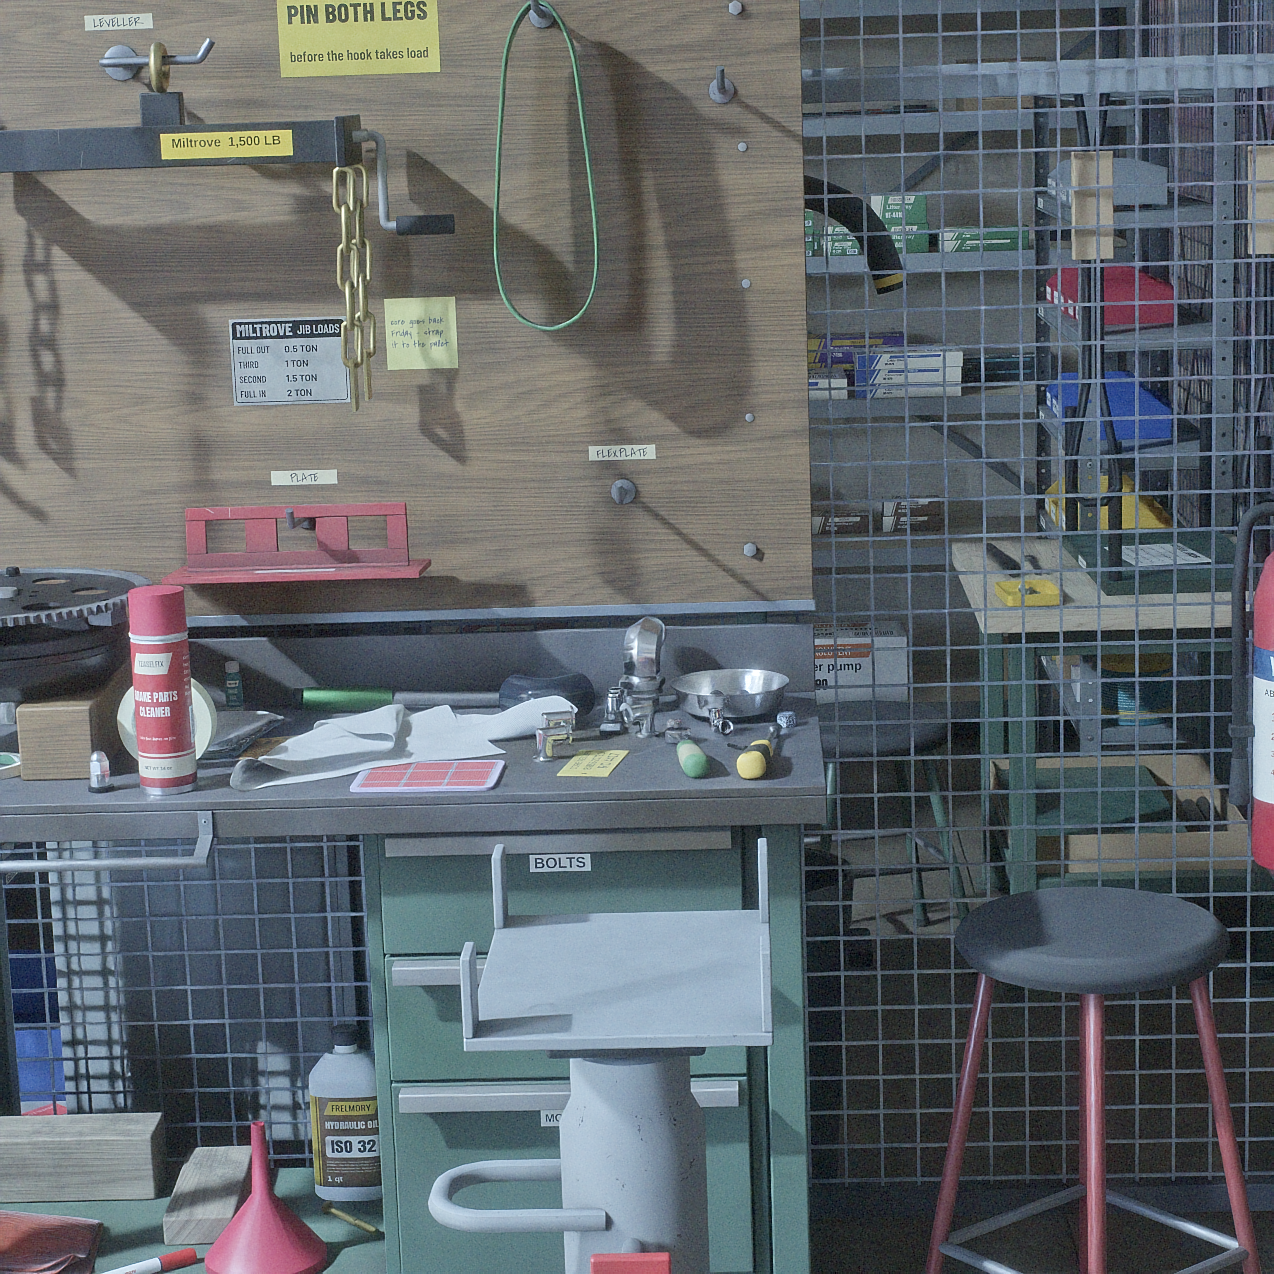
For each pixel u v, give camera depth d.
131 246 3.597
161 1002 3.977
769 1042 2.003
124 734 3.377
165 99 3.437
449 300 3.595
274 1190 3.731
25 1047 4.188
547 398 3.615
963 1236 3.548
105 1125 3.738
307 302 3.603
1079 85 3.654
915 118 6.595
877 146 7.073
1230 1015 4.931
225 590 3.680
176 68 3.551
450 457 3.634
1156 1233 4.034
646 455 3.624
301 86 3.550
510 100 3.544
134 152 3.444
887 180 7.088
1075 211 3.707
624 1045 2.008
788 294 3.578
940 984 5.151
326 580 3.672
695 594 3.657
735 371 3.599
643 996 2.091
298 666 3.696
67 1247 3.535
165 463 3.650
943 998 5.074
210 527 3.664
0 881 3.818
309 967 3.958
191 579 3.519
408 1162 3.352
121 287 3.608
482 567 3.661
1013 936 3.380
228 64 3.548
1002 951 3.334
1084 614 4.944
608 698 3.512
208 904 3.946
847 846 6.077
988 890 3.843
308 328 3.608
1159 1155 4.318
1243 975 5.141
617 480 3.632
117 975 3.914
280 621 3.683
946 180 7.083
